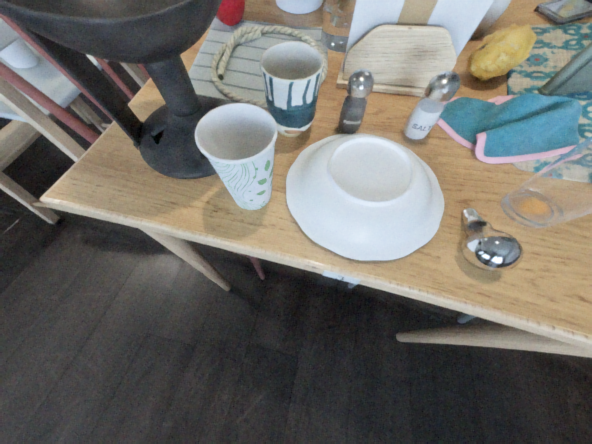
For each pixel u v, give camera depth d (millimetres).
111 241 1101
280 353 887
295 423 801
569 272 278
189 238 315
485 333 505
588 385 868
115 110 316
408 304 964
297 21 532
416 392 839
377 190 277
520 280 273
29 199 1008
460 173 341
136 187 335
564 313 259
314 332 917
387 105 409
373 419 806
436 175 340
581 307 262
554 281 273
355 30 380
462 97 396
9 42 601
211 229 304
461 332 570
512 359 889
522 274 276
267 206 319
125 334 926
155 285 1006
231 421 806
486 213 312
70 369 884
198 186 335
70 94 715
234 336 913
